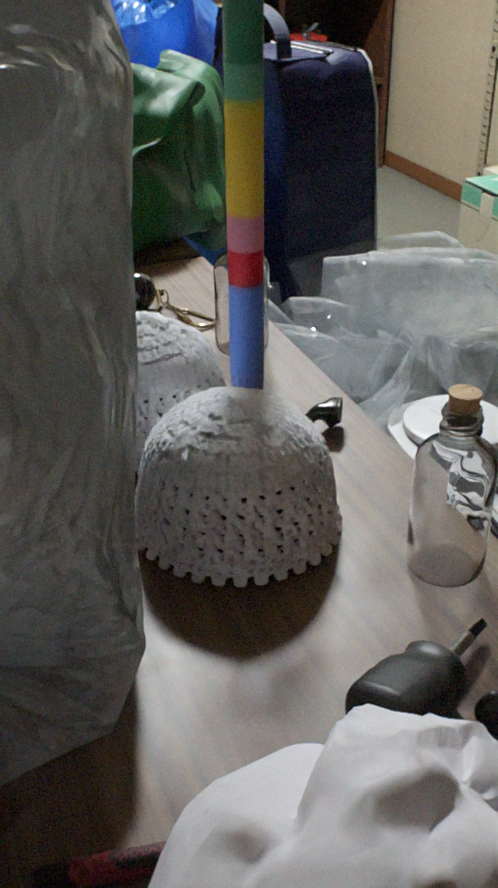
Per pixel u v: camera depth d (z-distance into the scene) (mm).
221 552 463
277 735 386
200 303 776
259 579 466
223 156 1015
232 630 440
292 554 470
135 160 831
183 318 740
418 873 204
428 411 1172
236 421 462
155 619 447
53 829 349
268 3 3421
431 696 364
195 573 468
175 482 460
